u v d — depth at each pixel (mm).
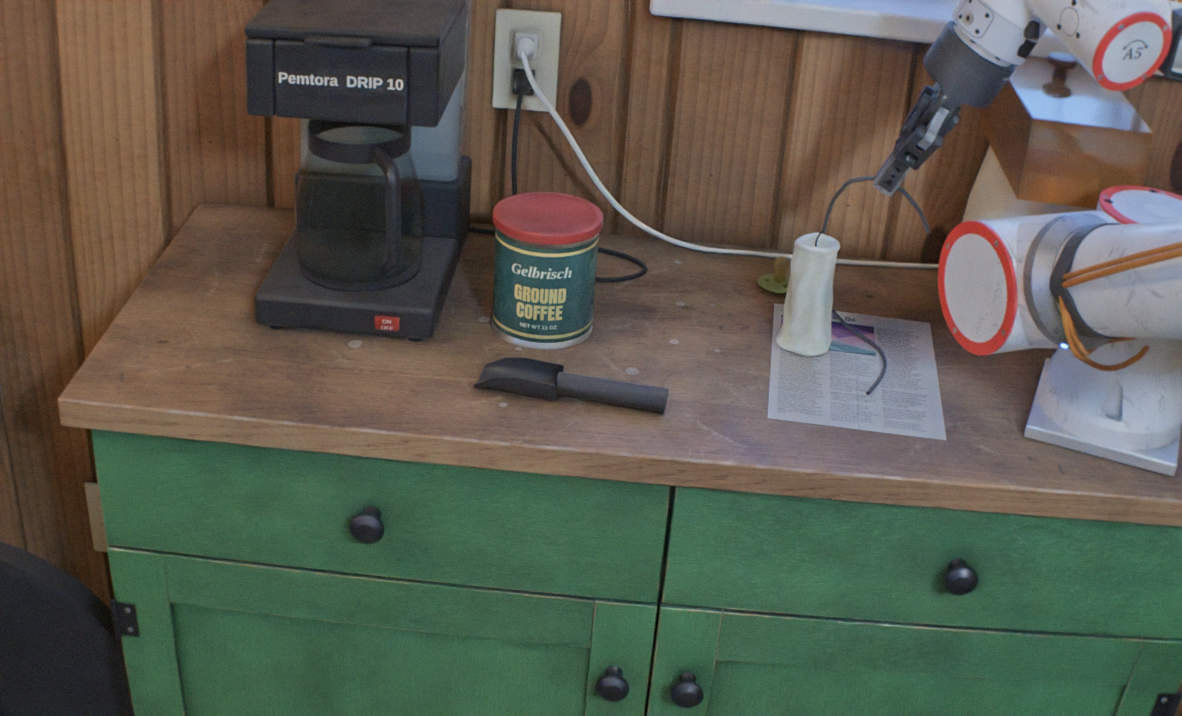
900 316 1553
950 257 1270
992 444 1338
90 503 1929
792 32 1553
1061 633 1386
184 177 1688
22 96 1646
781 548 1350
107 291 1770
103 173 1690
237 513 1375
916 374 1443
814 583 1368
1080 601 1360
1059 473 1301
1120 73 1150
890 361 1462
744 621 1396
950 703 1444
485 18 1569
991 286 1216
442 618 1420
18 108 1654
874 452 1314
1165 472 1306
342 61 1290
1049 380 1365
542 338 1433
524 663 1452
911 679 1431
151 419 1305
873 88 1577
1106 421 1312
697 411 1356
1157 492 1282
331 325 1425
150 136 1663
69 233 1741
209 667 1489
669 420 1340
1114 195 1298
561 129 1629
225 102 1637
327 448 1306
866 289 1604
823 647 1406
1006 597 1363
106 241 1735
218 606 1435
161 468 1356
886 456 1309
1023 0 1215
